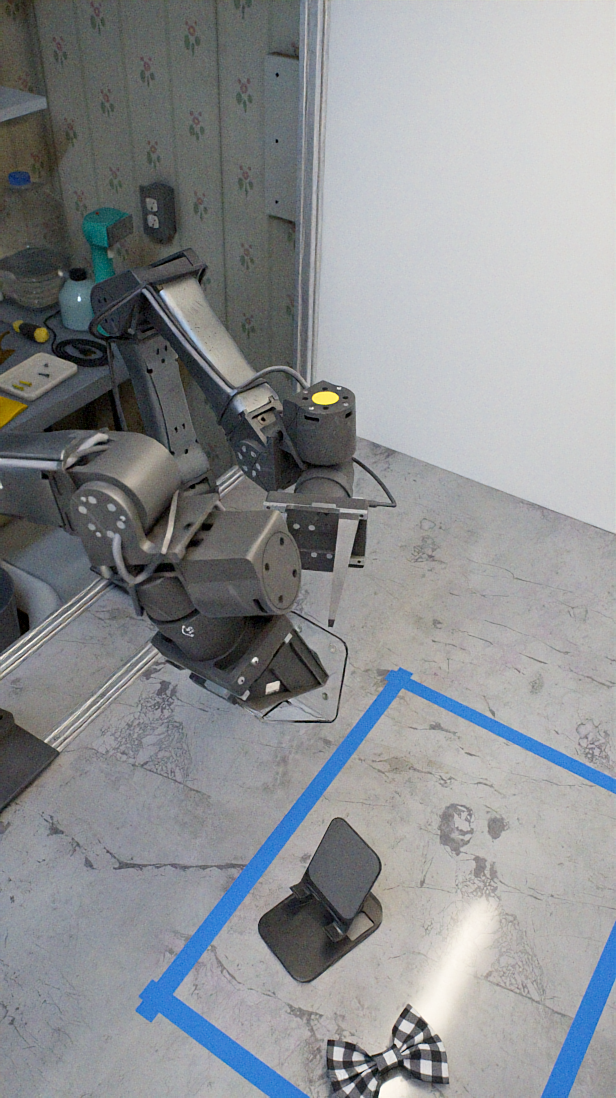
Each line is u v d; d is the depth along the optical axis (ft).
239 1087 2.622
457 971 2.888
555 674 3.839
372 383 4.879
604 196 3.695
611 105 3.498
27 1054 2.673
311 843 3.214
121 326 3.407
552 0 3.415
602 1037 2.750
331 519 2.833
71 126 7.067
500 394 4.474
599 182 3.676
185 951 2.913
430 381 4.663
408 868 3.151
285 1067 2.665
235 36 5.838
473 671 3.839
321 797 3.356
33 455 1.953
